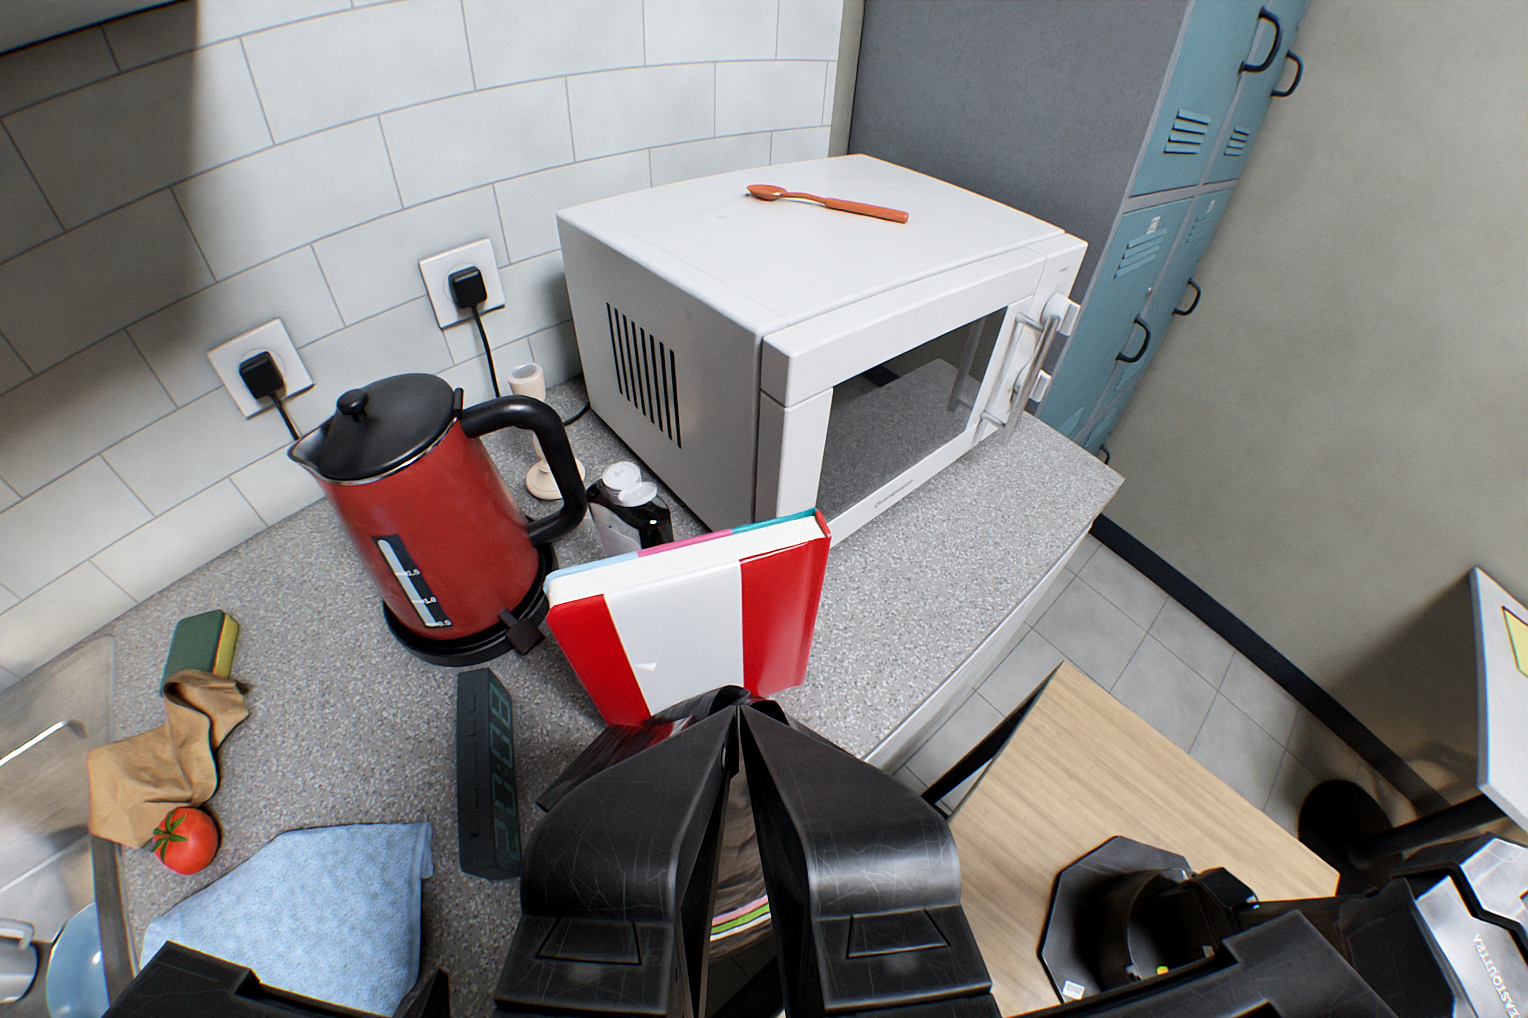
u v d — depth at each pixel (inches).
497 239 21.90
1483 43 18.38
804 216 19.61
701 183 22.11
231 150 12.54
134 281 12.36
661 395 19.78
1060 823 19.89
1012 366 23.66
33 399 11.23
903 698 18.50
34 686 13.97
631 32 19.33
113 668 15.52
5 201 8.06
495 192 20.47
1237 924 11.13
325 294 18.03
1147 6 15.91
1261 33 21.94
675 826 2.63
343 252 17.61
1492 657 26.61
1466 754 37.76
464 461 14.93
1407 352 33.35
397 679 17.47
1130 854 18.56
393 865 12.88
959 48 23.08
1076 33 18.72
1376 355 35.79
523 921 2.18
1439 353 31.02
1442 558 36.30
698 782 3.27
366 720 16.31
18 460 11.52
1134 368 48.44
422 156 17.48
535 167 20.91
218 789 13.65
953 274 17.07
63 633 15.17
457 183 19.13
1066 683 24.25
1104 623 62.71
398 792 14.90
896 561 22.44
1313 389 42.05
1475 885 4.01
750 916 10.34
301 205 15.42
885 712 18.13
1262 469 49.79
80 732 14.10
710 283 15.25
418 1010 7.62
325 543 21.11
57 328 10.97
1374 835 39.25
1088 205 23.06
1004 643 36.20
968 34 22.29
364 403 13.18
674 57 21.31
